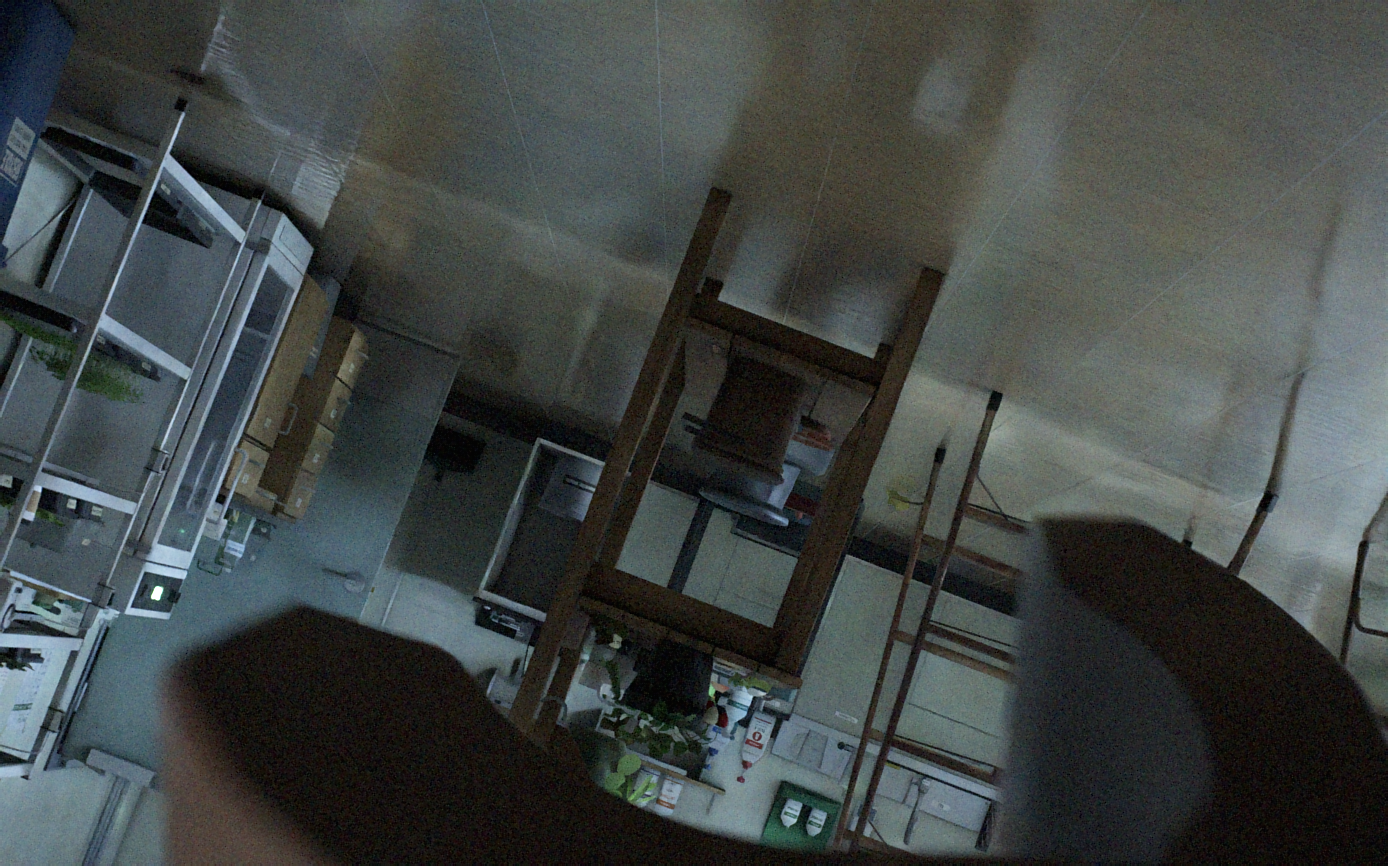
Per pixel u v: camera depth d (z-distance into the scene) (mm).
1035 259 4613
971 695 11912
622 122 4789
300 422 9724
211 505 8371
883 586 11957
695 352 5393
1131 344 5051
